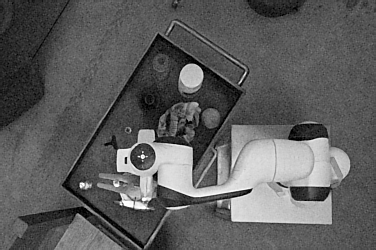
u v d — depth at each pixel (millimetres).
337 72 2547
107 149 1873
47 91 2756
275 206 1914
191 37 2666
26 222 1187
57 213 1569
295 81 2573
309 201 1251
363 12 2551
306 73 2568
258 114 2587
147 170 1190
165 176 1217
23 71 2165
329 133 1906
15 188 2741
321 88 2552
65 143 2720
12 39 1777
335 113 2534
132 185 1510
